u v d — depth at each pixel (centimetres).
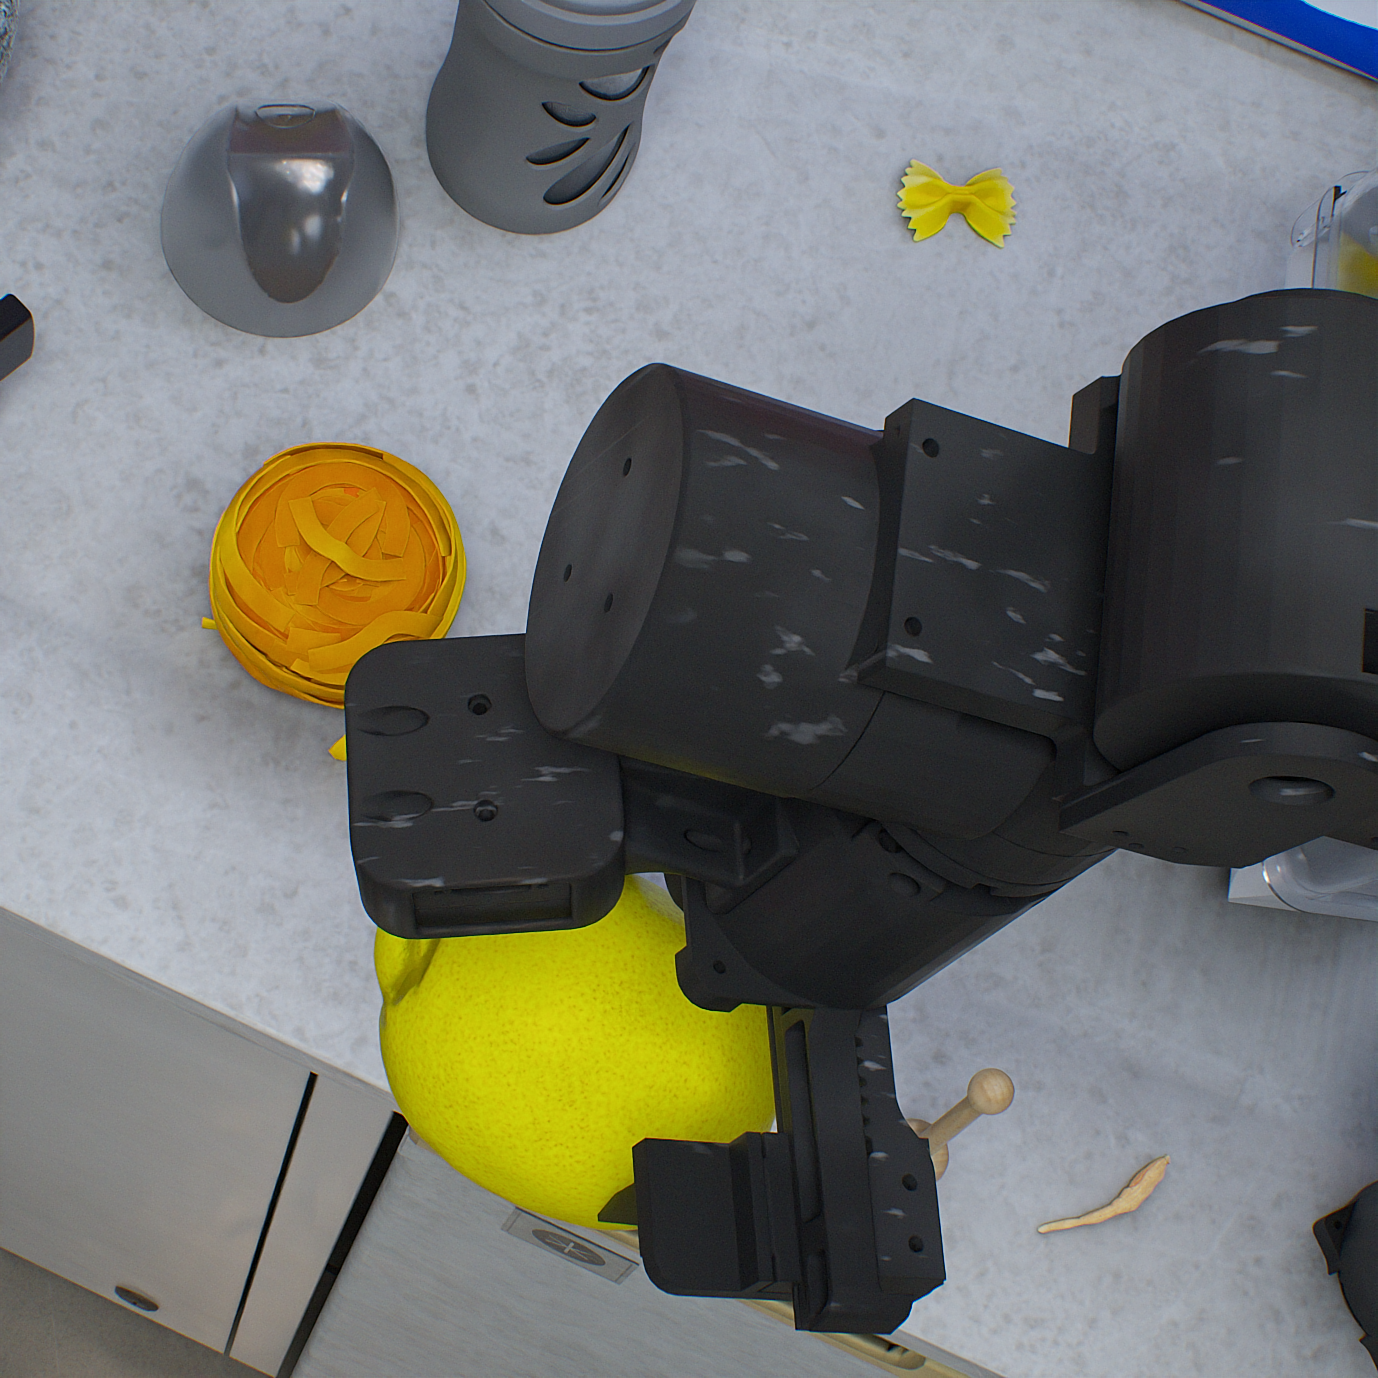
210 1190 130.0
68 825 95.4
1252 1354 96.2
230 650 95.6
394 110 104.6
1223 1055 99.1
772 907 60.1
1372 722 47.7
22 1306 176.7
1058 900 99.8
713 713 51.6
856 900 58.5
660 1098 68.4
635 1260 104.5
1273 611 46.8
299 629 92.8
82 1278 165.2
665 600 50.4
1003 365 105.3
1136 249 107.6
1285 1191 98.0
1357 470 47.4
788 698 51.6
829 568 51.3
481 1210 107.1
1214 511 47.8
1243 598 47.0
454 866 56.5
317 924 95.7
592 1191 68.9
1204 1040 99.2
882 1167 62.3
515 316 103.0
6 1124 136.1
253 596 93.0
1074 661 51.8
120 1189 138.2
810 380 104.0
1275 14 108.9
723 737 52.1
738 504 50.8
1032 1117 97.5
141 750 96.5
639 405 53.2
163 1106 119.5
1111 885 100.3
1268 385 48.1
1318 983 100.4
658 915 69.8
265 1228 136.6
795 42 107.9
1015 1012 98.4
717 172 105.8
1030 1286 95.8
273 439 100.3
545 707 53.7
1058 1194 96.8
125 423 99.7
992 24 109.4
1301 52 111.2
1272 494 47.4
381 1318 132.4
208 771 96.6
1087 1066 98.3
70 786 95.8
